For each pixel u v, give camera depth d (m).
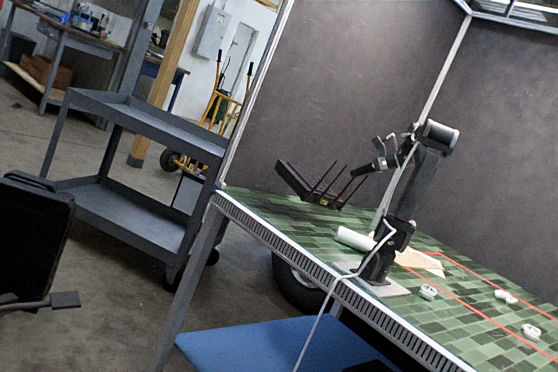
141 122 2.508
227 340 1.926
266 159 1.797
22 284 1.955
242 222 1.512
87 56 5.862
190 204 3.746
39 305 1.641
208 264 3.107
